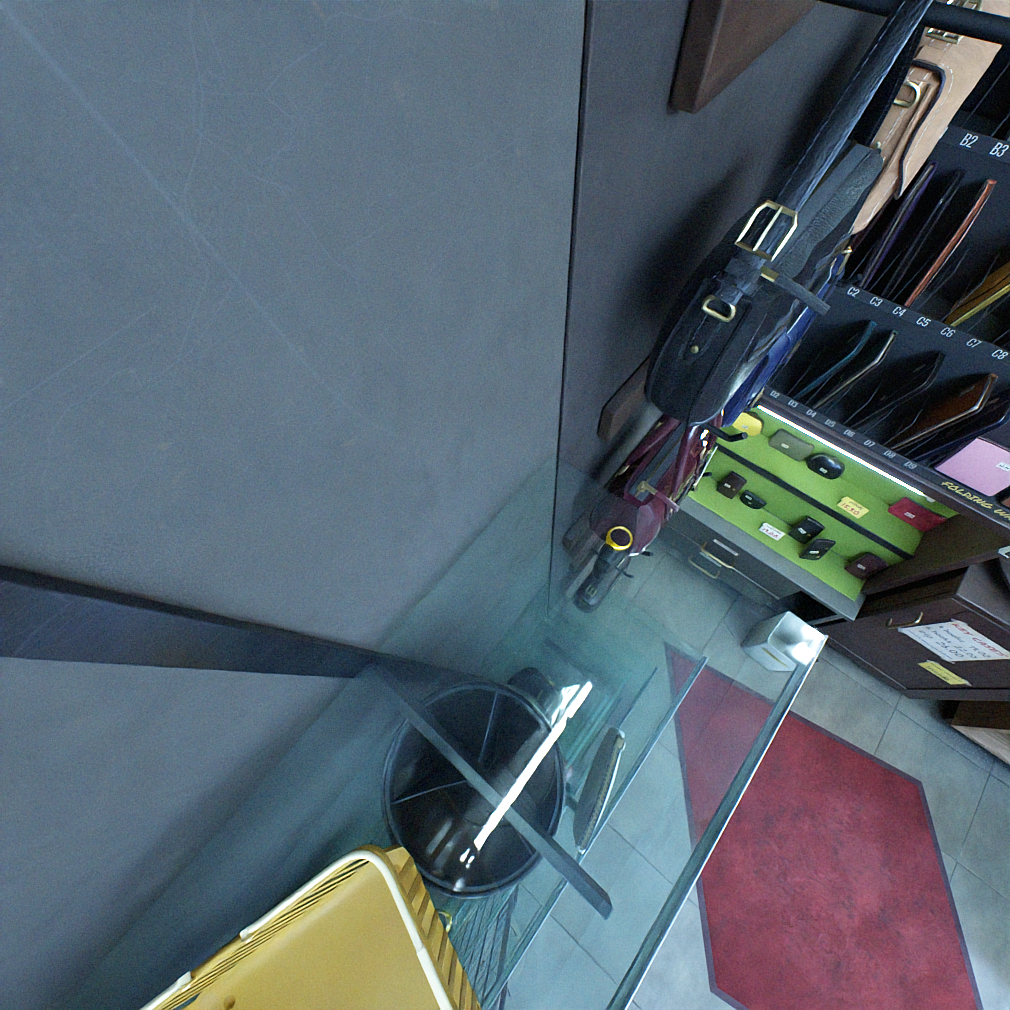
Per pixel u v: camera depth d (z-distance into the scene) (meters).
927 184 0.727
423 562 0.336
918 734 1.641
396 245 0.151
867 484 1.376
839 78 0.467
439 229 0.162
